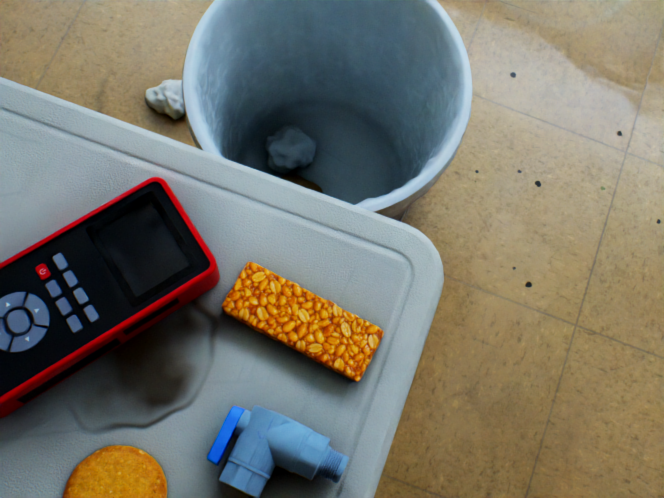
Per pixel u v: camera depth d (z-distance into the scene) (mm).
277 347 777
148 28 1648
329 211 820
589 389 1543
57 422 736
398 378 781
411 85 1421
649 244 1639
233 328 777
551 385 1537
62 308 720
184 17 1663
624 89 1731
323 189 1582
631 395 1549
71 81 1598
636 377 1560
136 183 806
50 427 734
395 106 1512
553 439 1509
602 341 1572
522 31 1743
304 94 1575
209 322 776
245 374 766
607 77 1735
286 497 740
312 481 746
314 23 1384
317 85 1562
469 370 1527
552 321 1572
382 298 801
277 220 811
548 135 1681
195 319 775
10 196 788
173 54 1638
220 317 778
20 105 814
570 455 1505
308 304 777
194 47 1194
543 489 1482
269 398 763
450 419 1498
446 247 1589
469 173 1638
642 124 1713
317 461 720
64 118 816
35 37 1615
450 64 1261
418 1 1265
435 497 1457
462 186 1629
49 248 735
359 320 778
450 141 1199
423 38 1311
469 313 1558
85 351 713
